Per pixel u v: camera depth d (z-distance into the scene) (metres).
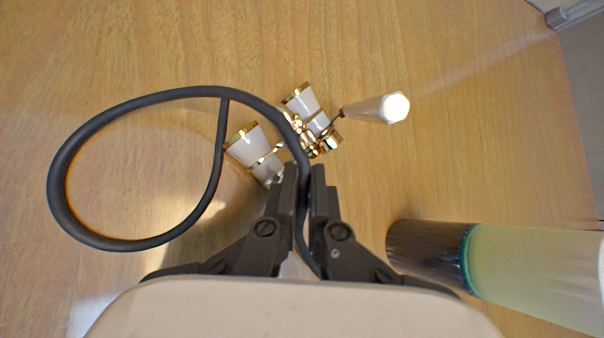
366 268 0.084
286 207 0.097
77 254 0.141
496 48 0.410
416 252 0.204
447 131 0.313
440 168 0.295
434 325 0.053
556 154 0.443
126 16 0.173
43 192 0.139
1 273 0.127
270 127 0.207
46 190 0.136
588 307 0.115
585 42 0.673
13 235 0.131
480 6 0.410
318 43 0.245
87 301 0.140
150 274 0.082
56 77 0.150
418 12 0.329
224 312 0.053
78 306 0.138
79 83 0.155
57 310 0.134
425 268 0.197
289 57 0.227
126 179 0.157
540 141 0.423
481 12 0.408
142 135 0.165
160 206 0.163
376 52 0.280
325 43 0.249
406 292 0.058
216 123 0.188
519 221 0.352
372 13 0.288
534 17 0.507
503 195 0.345
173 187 0.168
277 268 0.100
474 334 0.052
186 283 0.058
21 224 0.133
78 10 0.161
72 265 0.139
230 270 0.082
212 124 0.187
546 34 0.528
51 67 0.150
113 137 0.158
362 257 0.088
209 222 0.174
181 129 0.177
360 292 0.058
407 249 0.213
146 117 0.168
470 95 0.351
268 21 0.224
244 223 0.185
